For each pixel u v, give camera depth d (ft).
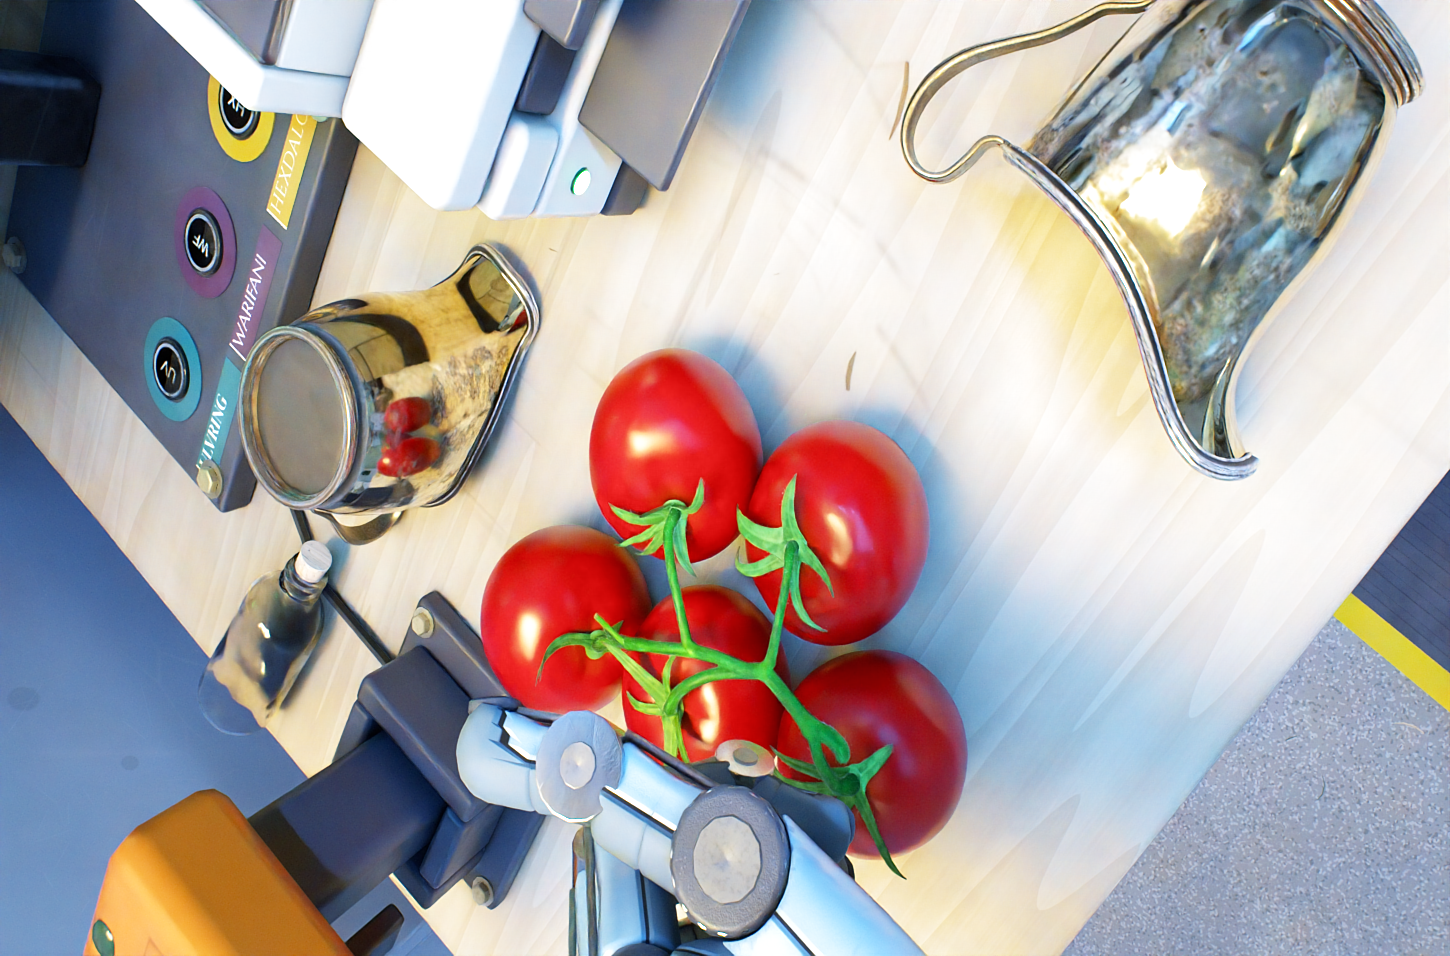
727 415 1.106
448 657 1.489
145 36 1.546
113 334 1.692
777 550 1.052
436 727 1.401
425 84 0.921
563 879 1.509
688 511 1.106
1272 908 3.864
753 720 1.125
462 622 1.505
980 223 1.094
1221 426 0.852
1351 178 0.788
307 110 0.948
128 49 1.568
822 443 1.050
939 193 1.109
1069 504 1.099
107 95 1.606
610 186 1.162
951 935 1.241
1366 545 0.979
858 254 1.160
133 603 1.981
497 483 1.447
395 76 0.934
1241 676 1.048
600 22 0.994
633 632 1.247
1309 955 3.831
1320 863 3.764
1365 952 3.742
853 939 0.589
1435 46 0.894
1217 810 3.899
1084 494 1.090
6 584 1.863
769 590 1.081
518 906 1.559
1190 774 1.086
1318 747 3.706
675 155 0.983
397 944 1.762
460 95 0.906
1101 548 1.091
